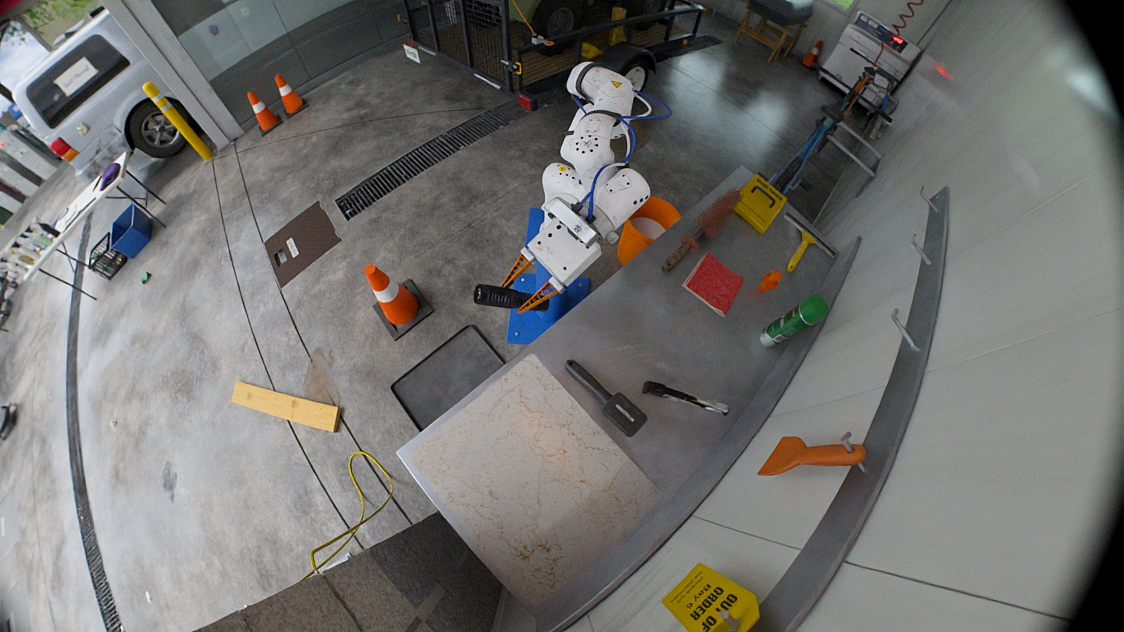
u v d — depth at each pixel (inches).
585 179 23.66
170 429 61.07
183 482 55.99
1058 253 6.04
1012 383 6.27
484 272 78.04
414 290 75.46
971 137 17.83
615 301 36.85
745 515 18.00
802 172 95.14
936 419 9.25
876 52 95.02
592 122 22.12
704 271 38.05
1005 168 11.53
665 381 33.34
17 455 50.14
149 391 64.80
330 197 89.41
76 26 123.62
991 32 21.93
